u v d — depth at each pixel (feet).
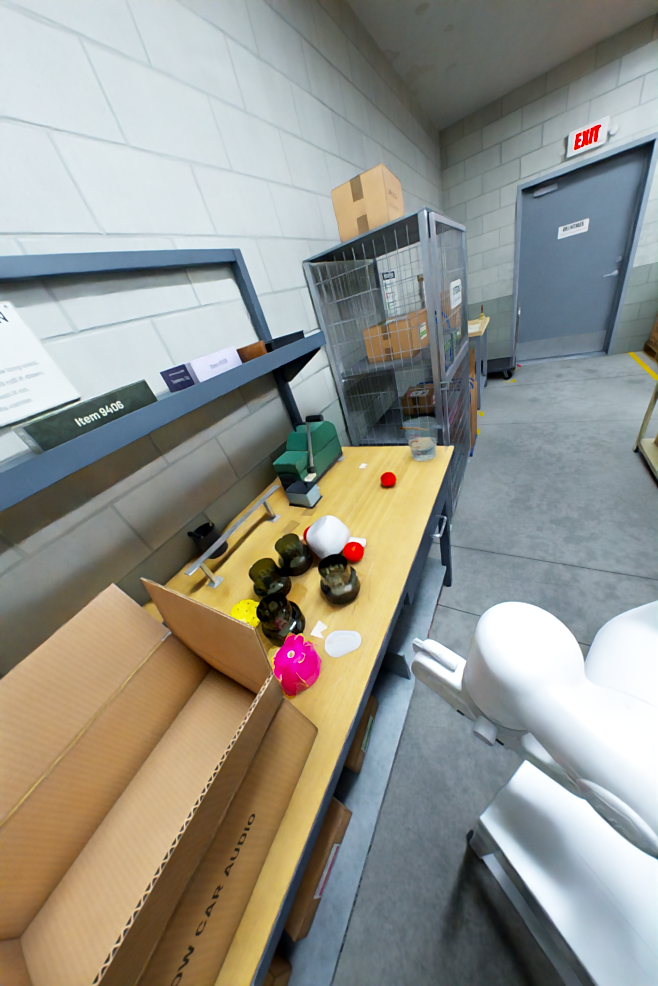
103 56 2.120
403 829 2.938
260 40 3.354
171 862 0.639
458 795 3.037
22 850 1.161
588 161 9.240
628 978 0.750
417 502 2.944
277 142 3.751
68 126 2.002
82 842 1.353
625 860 0.909
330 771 1.389
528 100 9.042
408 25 5.627
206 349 3.162
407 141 7.771
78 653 1.362
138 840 1.334
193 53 2.700
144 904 0.571
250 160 3.411
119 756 1.497
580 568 4.773
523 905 2.045
